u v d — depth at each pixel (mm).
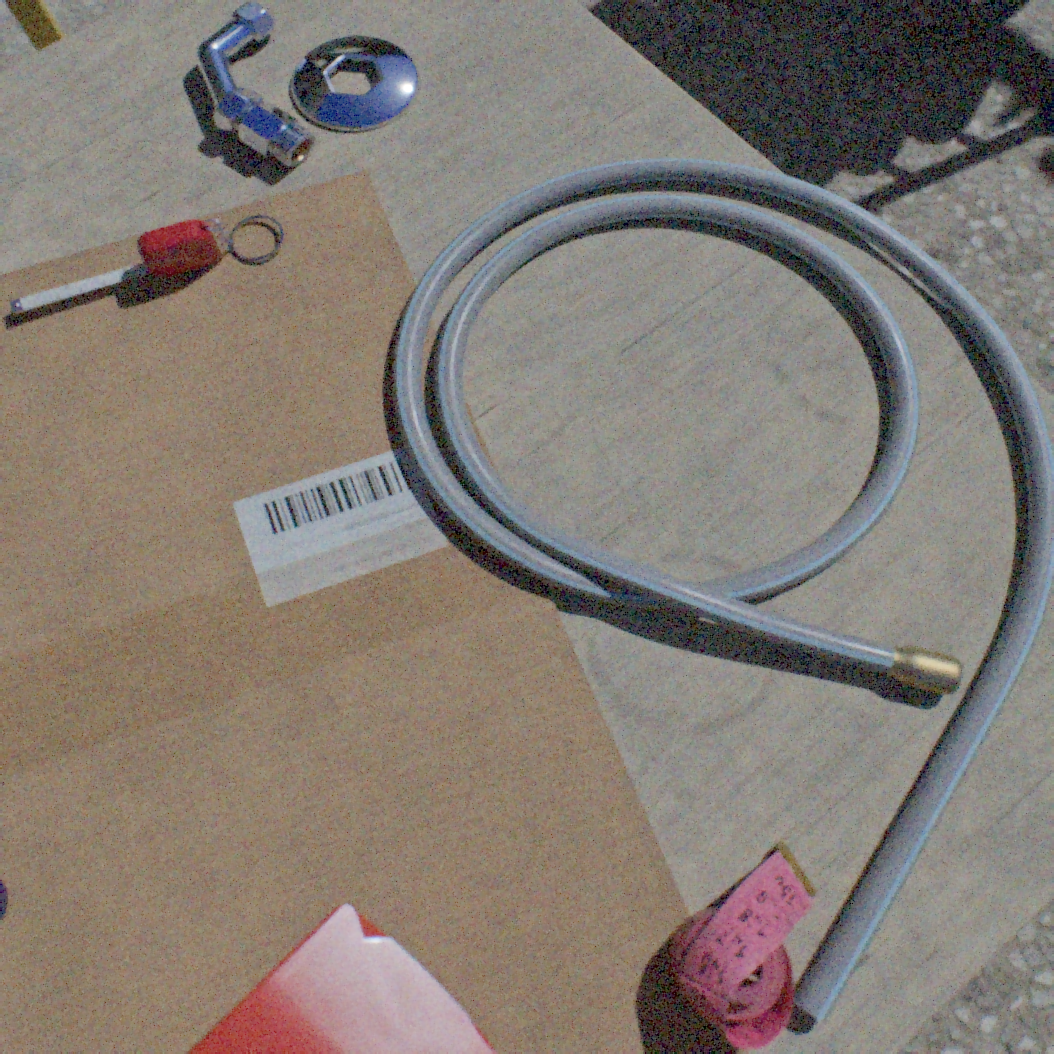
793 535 528
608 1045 438
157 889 460
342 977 377
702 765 486
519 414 552
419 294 561
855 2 1716
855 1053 442
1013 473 542
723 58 1670
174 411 547
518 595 511
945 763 476
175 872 463
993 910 463
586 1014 443
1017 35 1692
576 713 490
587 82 636
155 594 510
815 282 584
